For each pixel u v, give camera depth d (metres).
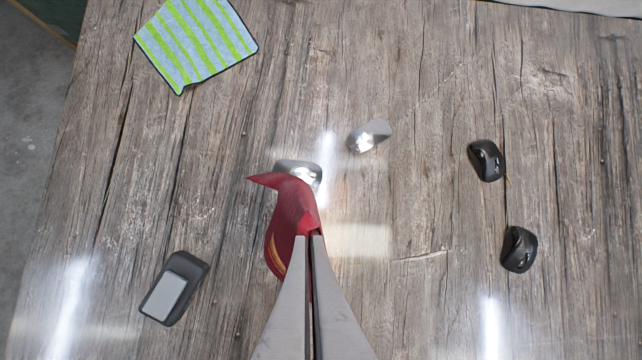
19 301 0.451
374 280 0.506
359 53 0.587
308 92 0.561
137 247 0.481
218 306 0.476
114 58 0.539
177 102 0.534
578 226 0.560
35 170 1.250
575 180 0.578
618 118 0.614
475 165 0.556
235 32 0.568
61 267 0.465
